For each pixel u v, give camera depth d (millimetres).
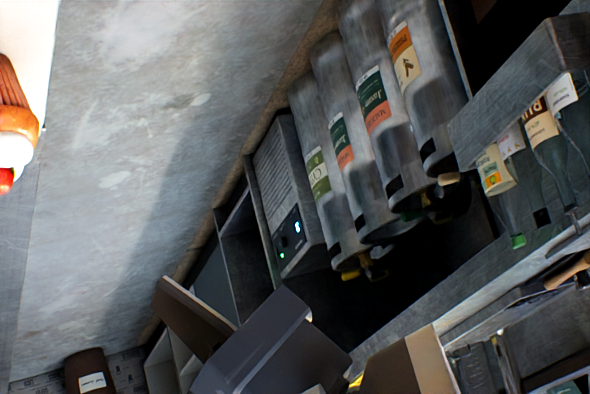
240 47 3034
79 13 2553
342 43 3140
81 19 2582
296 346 591
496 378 3471
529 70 1916
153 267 4868
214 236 4665
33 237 3925
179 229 4461
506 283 2422
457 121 2185
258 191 3863
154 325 6011
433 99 2599
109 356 6312
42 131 810
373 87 2879
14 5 609
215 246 4675
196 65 3044
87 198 3741
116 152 3441
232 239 4353
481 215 3390
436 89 2596
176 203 4130
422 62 2623
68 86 2889
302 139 3401
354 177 3080
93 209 3867
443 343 2920
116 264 4619
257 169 3822
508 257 2239
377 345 2953
